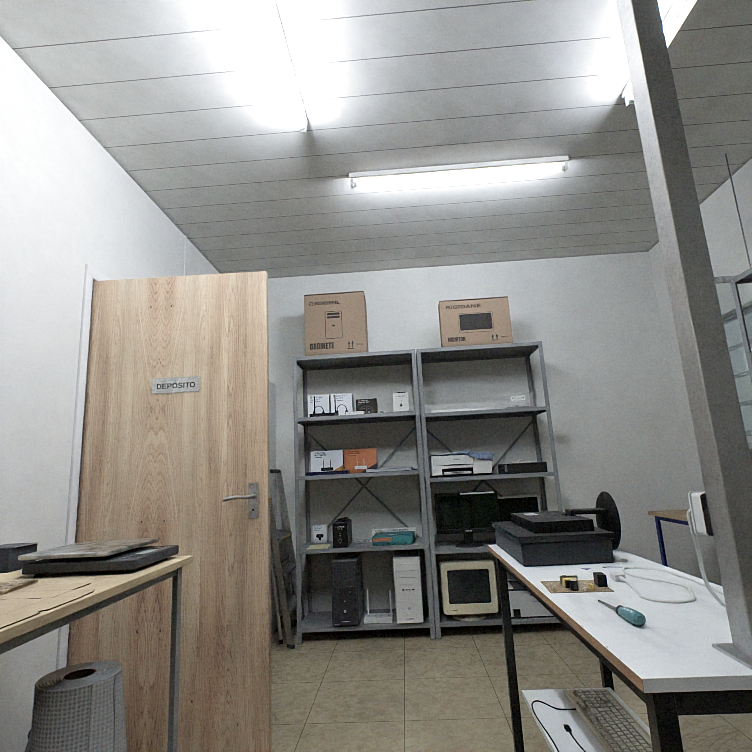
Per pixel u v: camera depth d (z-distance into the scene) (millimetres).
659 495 3728
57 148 2159
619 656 745
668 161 851
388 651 3058
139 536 2111
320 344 3741
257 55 2015
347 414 3620
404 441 3916
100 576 1366
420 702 2362
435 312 4114
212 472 2159
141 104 2242
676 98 874
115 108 2257
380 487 3856
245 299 2317
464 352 3813
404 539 3388
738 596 721
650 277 4071
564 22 1938
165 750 1945
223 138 2492
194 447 2183
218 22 1861
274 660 3008
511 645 1751
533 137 2608
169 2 1774
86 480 2163
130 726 1965
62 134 2199
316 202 3118
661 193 858
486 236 3697
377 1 1811
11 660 1744
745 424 3940
